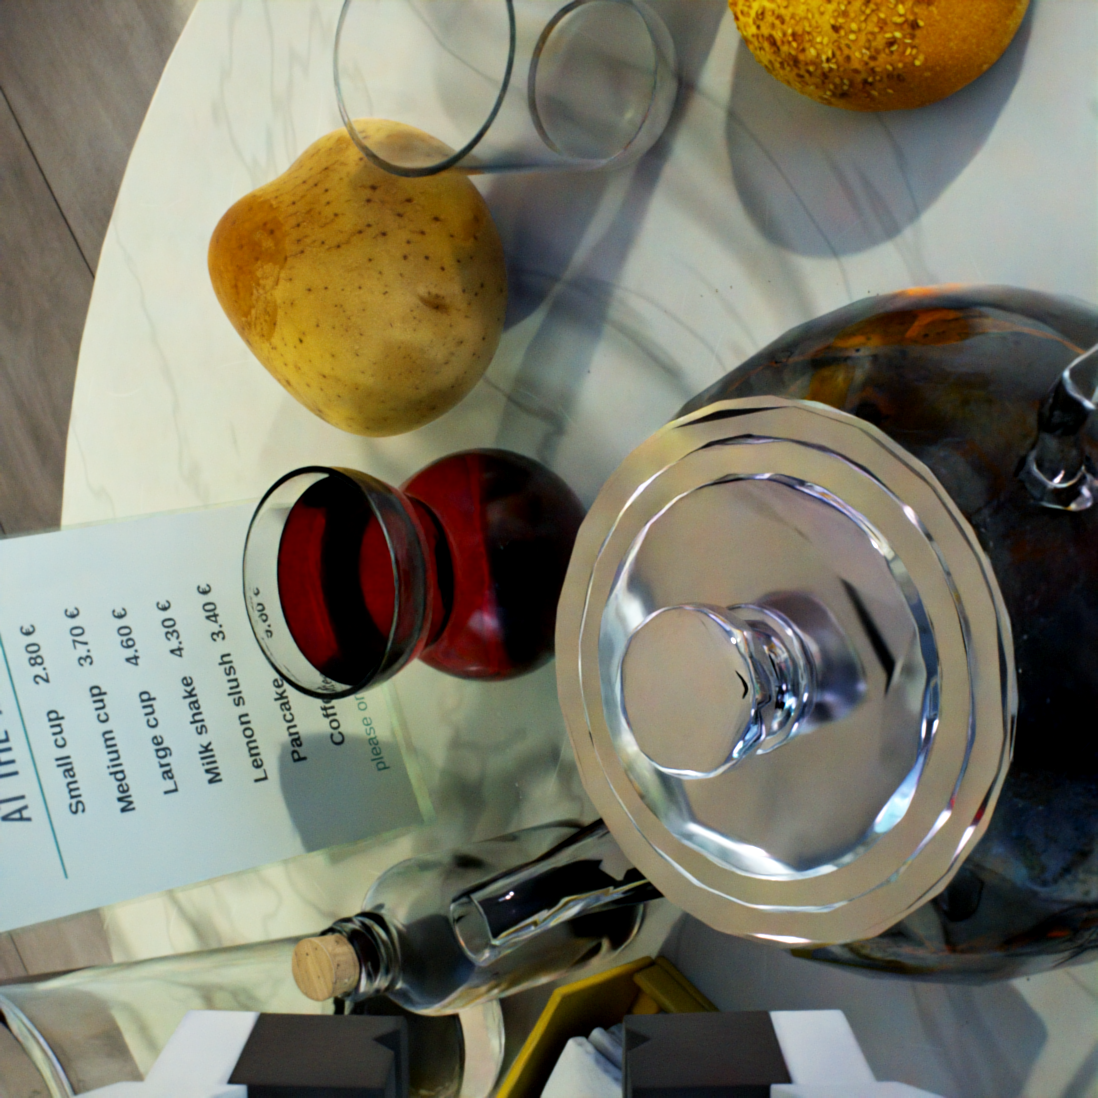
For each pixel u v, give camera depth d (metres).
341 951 0.435
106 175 1.864
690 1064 0.113
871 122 0.439
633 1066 0.113
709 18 0.467
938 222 0.429
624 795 0.348
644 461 0.341
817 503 0.313
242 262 0.495
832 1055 0.114
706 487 0.328
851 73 0.411
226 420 0.600
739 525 0.324
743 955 0.480
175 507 0.620
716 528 0.327
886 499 0.308
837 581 0.311
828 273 0.450
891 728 0.307
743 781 0.326
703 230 0.473
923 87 0.409
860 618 0.309
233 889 0.614
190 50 0.601
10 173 1.978
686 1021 0.122
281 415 0.582
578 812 0.513
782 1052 0.115
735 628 0.305
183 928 0.634
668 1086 0.109
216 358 0.601
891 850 0.311
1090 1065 0.416
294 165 0.502
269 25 0.575
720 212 0.469
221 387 0.600
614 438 0.496
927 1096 0.105
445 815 0.547
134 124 1.829
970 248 0.424
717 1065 0.113
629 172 0.487
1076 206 0.406
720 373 0.473
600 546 0.349
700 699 0.307
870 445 0.310
